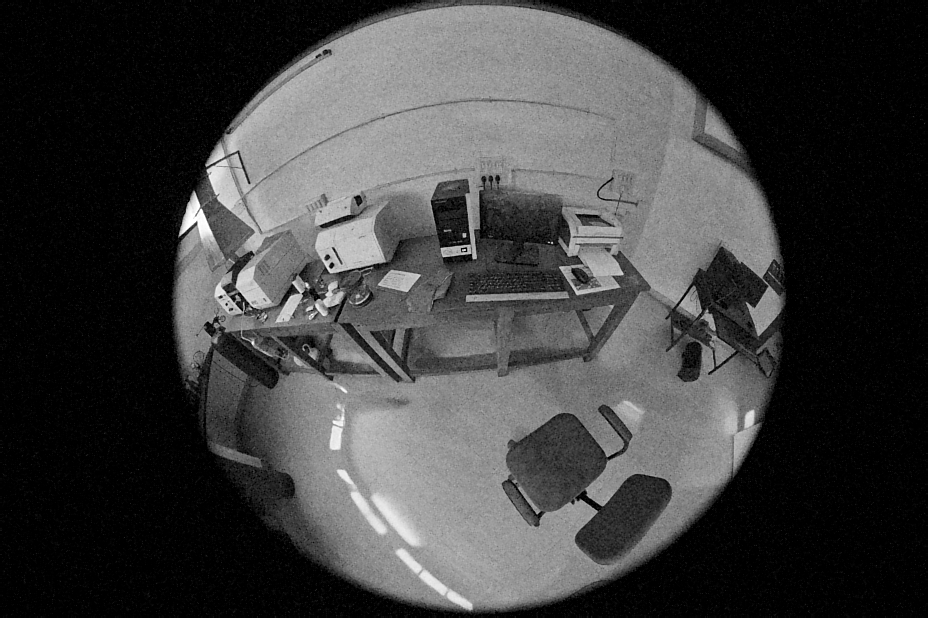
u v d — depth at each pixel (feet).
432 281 3.076
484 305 2.709
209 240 1.518
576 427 2.625
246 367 3.509
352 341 3.316
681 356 4.399
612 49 1.342
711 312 2.941
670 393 3.780
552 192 4.565
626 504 1.154
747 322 2.175
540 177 4.263
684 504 1.494
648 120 2.614
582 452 2.312
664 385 3.992
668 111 2.161
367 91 2.262
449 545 2.171
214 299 3.152
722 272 2.586
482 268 3.247
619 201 4.560
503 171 3.978
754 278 1.907
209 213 1.305
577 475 2.082
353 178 3.761
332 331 3.043
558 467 2.217
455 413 4.371
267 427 3.510
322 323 2.732
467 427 4.126
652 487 1.091
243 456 1.904
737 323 2.287
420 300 2.777
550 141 3.554
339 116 2.511
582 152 3.692
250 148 1.950
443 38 1.590
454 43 1.721
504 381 4.853
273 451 3.019
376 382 4.961
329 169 3.408
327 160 3.222
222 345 2.647
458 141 3.535
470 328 6.047
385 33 1.205
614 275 2.953
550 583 1.205
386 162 3.659
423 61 1.990
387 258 3.426
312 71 1.323
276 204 3.539
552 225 2.906
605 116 2.829
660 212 4.484
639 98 2.212
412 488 3.117
